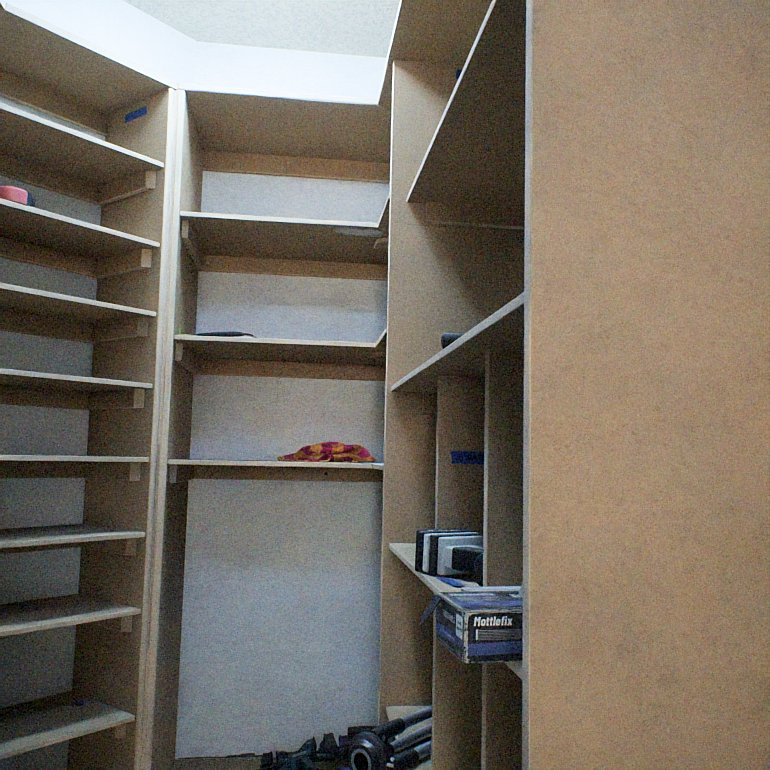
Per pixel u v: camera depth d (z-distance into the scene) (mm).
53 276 2121
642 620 696
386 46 2555
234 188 2525
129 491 2030
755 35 765
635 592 698
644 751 686
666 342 724
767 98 760
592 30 744
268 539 2435
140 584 1963
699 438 719
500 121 1416
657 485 710
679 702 694
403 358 1842
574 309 716
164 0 2327
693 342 727
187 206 2205
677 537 708
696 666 699
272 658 2403
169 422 2015
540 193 722
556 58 737
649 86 746
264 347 2153
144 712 1937
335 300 2532
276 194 2540
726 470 720
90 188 2199
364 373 2501
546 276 715
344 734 2409
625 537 702
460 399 1465
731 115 754
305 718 2399
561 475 700
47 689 2062
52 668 2075
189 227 2127
